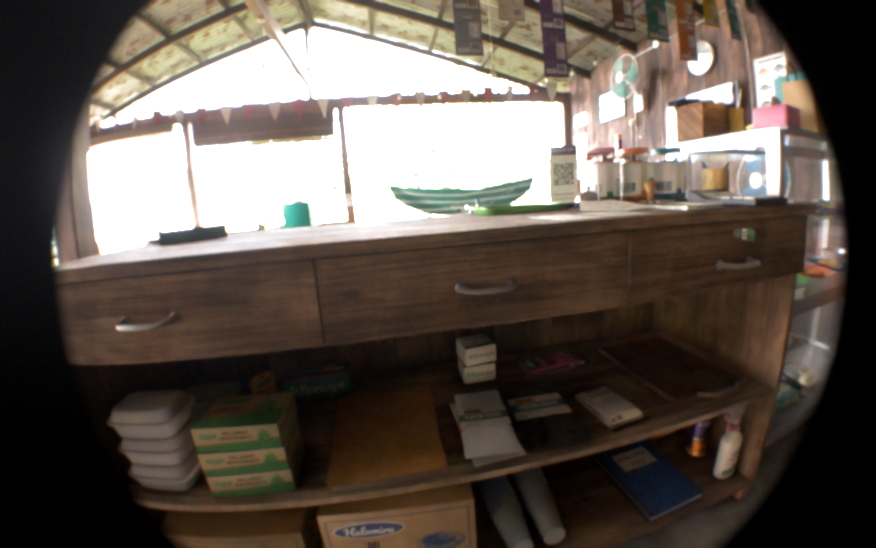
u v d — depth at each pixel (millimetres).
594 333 1328
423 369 1181
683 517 846
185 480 629
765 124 923
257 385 950
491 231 588
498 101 4378
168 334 530
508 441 752
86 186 719
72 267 490
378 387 1082
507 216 888
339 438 806
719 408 811
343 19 4075
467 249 598
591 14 2990
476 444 750
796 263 752
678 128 1219
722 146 1026
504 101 4391
